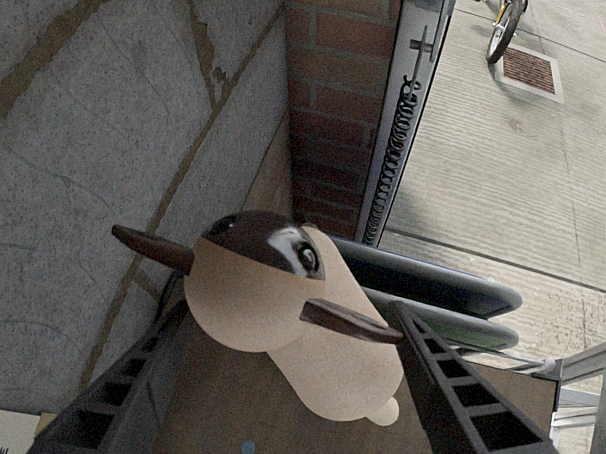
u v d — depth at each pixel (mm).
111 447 72
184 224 462
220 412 391
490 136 1700
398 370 173
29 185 214
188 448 373
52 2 180
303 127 801
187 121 398
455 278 550
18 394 232
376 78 638
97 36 230
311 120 776
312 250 132
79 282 291
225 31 412
